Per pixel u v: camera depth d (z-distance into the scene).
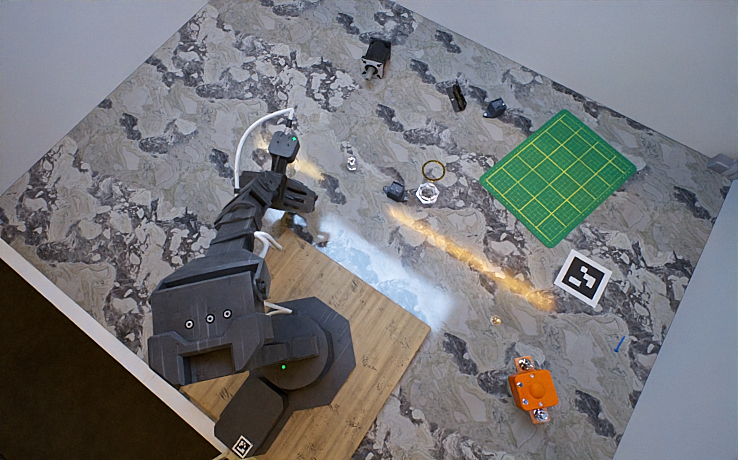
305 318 0.677
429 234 0.824
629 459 0.642
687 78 0.759
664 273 0.784
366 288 0.774
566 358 0.735
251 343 0.312
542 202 0.838
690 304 0.733
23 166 0.886
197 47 1.009
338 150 0.897
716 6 0.641
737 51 0.675
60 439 1.528
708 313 0.676
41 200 0.874
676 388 0.641
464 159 0.881
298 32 1.017
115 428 1.536
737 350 0.576
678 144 0.880
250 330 0.315
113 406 1.563
